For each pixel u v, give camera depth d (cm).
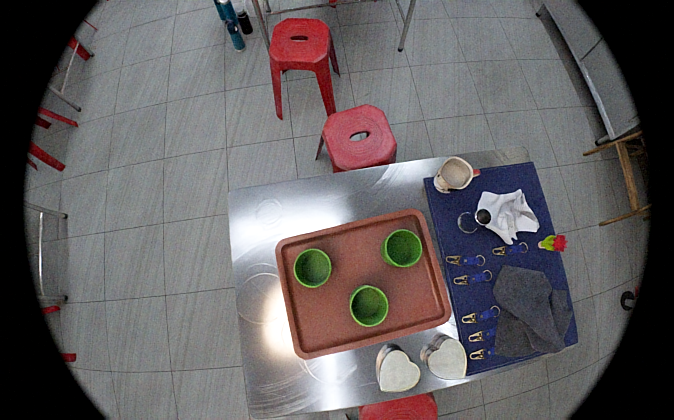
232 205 74.3
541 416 123.7
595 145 159.5
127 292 140.4
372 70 171.0
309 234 70.1
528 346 63.9
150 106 166.7
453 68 171.5
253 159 157.5
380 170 76.3
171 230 148.3
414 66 171.7
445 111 164.1
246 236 72.3
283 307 68.2
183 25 182.3
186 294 140.4
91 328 135.4
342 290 68.7
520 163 76.3
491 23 181.4
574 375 128.2
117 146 160.6
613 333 132.3
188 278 142.4
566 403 124.5
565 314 62.8
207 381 130.4
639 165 156.2
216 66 172.8
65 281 141.2
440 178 68.1
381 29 178.8
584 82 171.0
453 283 68.9
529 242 71.1
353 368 64.8
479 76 170.3
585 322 134.9
